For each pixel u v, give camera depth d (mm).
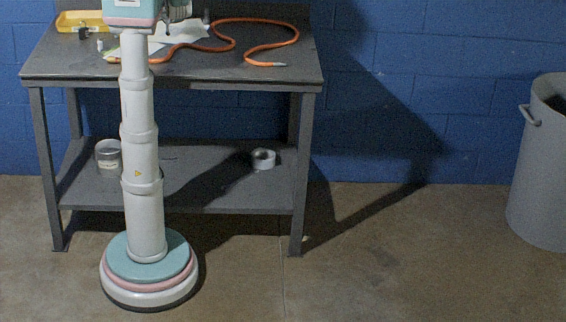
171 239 2725
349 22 2930
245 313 2615
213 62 2483
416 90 3133
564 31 2989
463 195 3365
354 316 2633
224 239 2980
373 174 3388
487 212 3255
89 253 2842
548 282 2845
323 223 3116
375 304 2694
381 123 3225
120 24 2061
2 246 2834
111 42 2592
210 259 2865
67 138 3184
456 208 3270
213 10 2860
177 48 2572
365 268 2873
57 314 2534
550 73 3026
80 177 2874
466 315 2662
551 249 3017
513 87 3145
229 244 2954
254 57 2538
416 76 3092
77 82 2394
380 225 3126
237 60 2508
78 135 3112
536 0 2900
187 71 2409
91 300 2612
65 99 3067
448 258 2954
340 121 3208
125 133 2297
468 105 3190
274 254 2917
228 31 2737
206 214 3120
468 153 3345
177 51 2548
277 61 2520
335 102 3149
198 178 2921
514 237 3101
